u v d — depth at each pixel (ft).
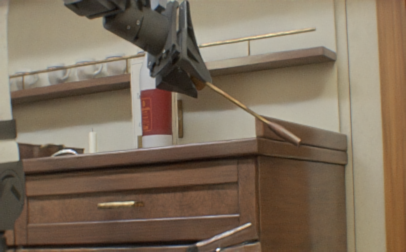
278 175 5.820
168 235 5.738
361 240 7.082
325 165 6.715
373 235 7.037
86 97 8.354
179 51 4.879
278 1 7.484
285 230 5.883
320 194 6.572
